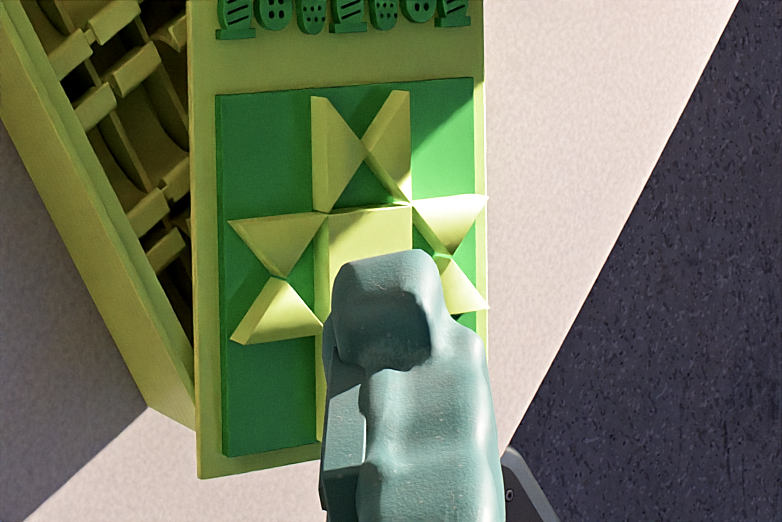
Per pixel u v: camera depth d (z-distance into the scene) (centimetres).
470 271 40.0
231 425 37.4
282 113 37.9
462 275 39.1
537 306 45.7
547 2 45.7
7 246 39.5
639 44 47.1
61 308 40.1
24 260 39.7
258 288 37.7
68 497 40.2
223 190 37.3
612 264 161.7
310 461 42.9
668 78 47.5
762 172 169.8
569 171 46.1
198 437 37.5
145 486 41.0
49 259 39.9
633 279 162.8
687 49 47.8
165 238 38.4
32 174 39.4
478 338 24.3
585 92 46.3
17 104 37.6
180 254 38.7
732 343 168.4
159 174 39.7
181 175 38.6
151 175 39.8
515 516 125.6
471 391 22.9
